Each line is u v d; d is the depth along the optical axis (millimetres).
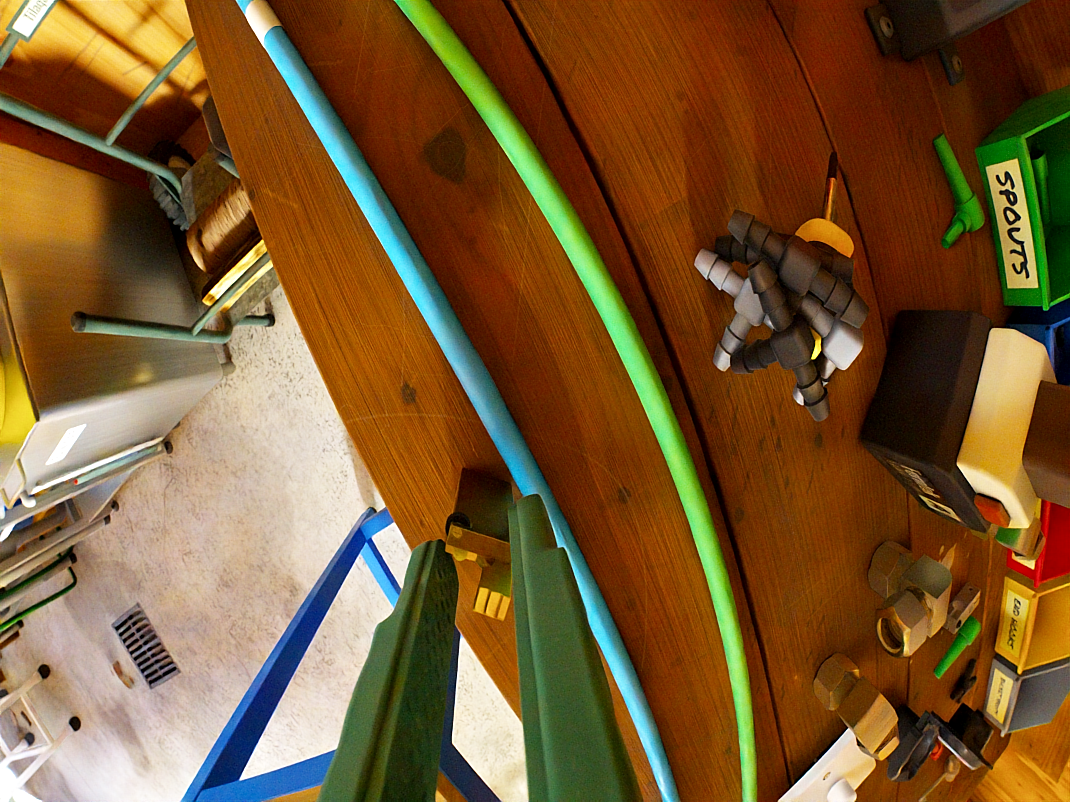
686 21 144
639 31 143
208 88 803
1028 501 95
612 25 142
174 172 701
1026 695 223
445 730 279
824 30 147
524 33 145
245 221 718
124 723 1127
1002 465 96
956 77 149
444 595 110
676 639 182
